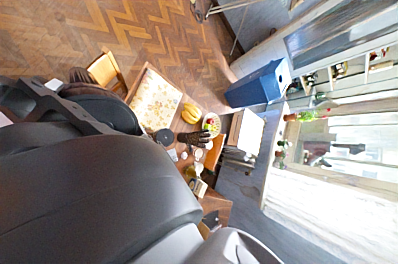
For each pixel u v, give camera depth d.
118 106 0.122
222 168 2.091
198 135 0.617
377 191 1.014
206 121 0.923
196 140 0.615
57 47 0.982
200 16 1.781
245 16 1.911
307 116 1.437
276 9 1.742
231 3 1.715
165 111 0.748
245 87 1.807
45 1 0.949
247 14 1.884
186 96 0.843
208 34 1.890
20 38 0.890
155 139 0.388
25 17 0.901
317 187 1.001
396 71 1.968
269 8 1.754
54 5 0.973
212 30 1.935
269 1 1.698
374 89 2.294
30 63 0.913
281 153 1.417
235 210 1.628
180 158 0.836
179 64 1.609
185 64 1.665
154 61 1.410
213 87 2.020
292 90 2.668
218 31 2.015
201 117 0.938
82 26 1.059
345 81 2.312
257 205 1.454
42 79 0.095
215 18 1.959
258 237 1.338
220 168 2.127
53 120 0.074
